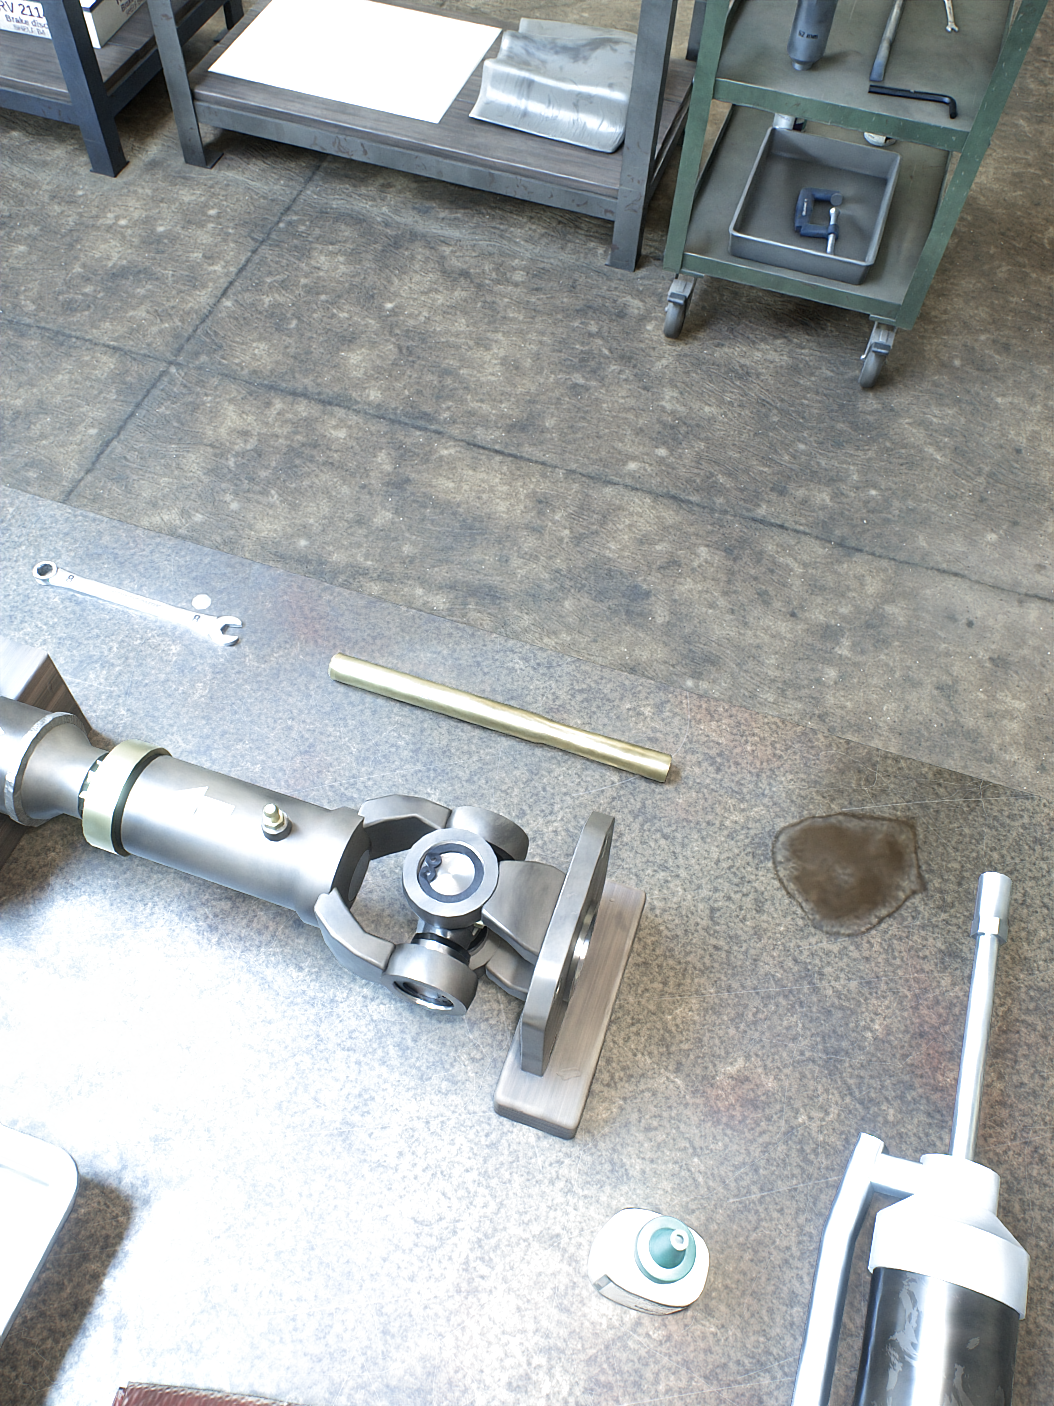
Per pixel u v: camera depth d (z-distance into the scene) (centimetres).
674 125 219.8
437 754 60.5
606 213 208.5
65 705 57.2
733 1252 47.9
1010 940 55.8
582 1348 45.8
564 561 177.3
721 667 167.3
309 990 53.4
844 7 184.8
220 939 54.6
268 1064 51.5
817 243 198.9
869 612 173.7
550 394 197.6
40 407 192.0
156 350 200.5
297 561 175.6
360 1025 52.6
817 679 166.7
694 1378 45.3
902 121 162.6
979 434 195.6
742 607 173.5
